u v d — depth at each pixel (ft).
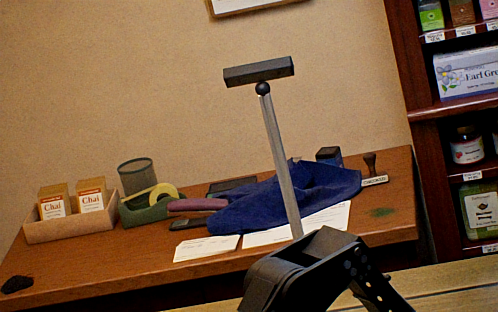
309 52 10.854
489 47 9.859
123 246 10.418
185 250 10.031
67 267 10.300
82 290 9.981
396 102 10.939
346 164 10.882
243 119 11.086
